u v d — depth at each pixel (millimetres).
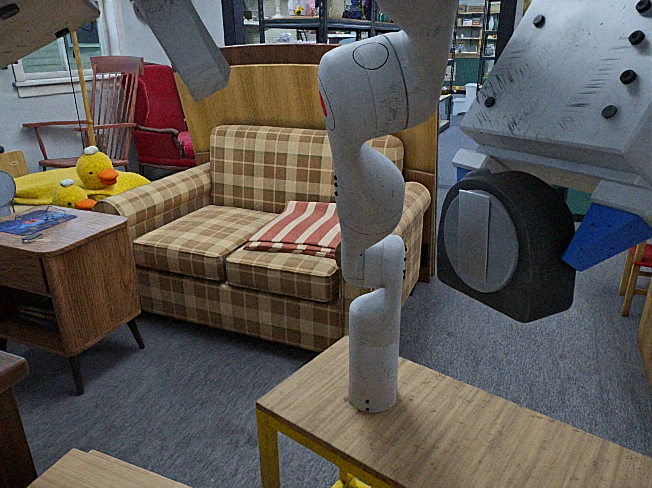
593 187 251
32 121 3526
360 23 3579
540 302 239
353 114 454
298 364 2001
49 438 1636
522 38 288
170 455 1565
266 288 1931
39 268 1648
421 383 1009
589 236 227
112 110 4160
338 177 590
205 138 2795
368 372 900
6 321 1955
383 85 447
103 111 4077
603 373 1933
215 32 4674
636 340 2143
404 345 2120
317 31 3988
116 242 1870
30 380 1918
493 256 247
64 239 1710
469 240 260
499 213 238
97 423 1699
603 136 217
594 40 244
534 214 233
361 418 916
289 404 953
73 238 1719
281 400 964
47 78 3696
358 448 849
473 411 931
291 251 1959
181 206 2469
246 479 1477
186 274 2072
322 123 2462
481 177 254
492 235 245
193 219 2325
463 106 8483
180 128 4483
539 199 239
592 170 238
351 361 921
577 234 233
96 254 1791
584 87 237
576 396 1809
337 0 3455
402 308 2413
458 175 314
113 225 1840
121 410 1758
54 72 3740
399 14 329
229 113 2639
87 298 1781
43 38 205
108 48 4160
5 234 1759
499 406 944
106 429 1672
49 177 2698
